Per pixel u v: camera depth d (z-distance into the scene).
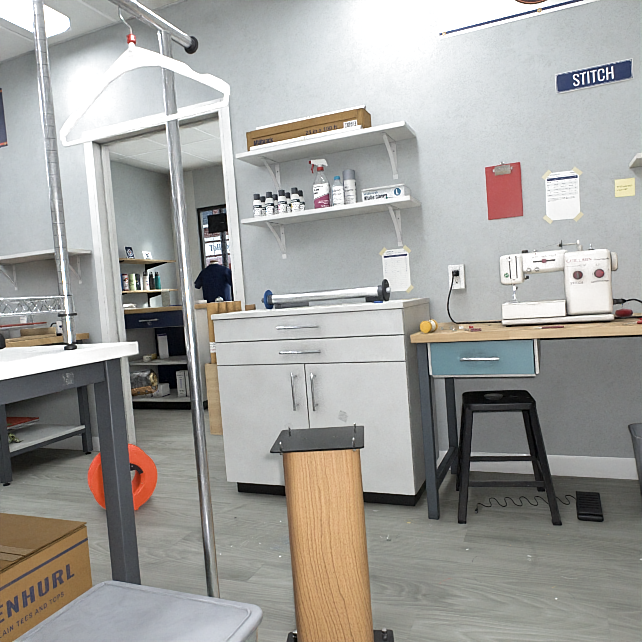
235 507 2.496
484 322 2.475
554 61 2.473
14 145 3.802
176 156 1.087
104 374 1.237
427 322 2.174
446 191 2.697
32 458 3.631
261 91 3.045
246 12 3.046
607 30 2.385
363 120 2.682
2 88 3.808
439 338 2.113
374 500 2.420
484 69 2.590
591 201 2.456
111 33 3.414
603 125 2.417
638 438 2.024
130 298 6.636
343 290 2.624
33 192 3.765
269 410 2.525
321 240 2.971
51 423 3.856
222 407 2.623
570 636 1.428
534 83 2.511
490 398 2.210
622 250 2.423
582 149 2.455
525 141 2.543
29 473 3.289
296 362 2.454
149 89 3.333
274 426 2.521
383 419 2.315
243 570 1.909
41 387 1.083
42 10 1.146
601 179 2.435
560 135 2.485
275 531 2.207
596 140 2.431
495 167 2.577
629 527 2.007
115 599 1.029
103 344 1.272
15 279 3.887
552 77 2.481
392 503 2.389
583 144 2.452
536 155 2.530
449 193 2.692
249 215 3.130
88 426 3.627
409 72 2.725
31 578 1.112
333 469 1.253
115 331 3.621
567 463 2.566
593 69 2.412
